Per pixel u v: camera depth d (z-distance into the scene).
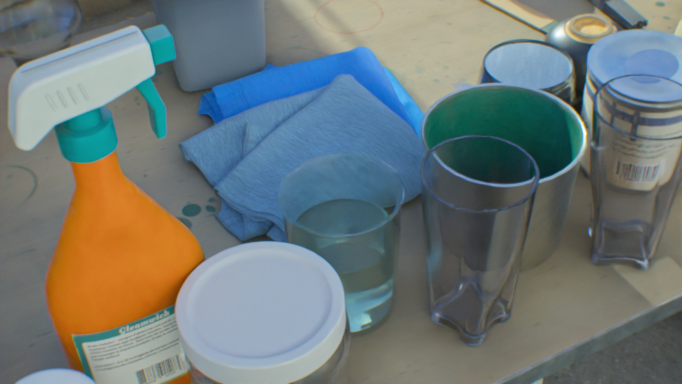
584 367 1.615
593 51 0.793
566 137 0.750
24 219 0.821
